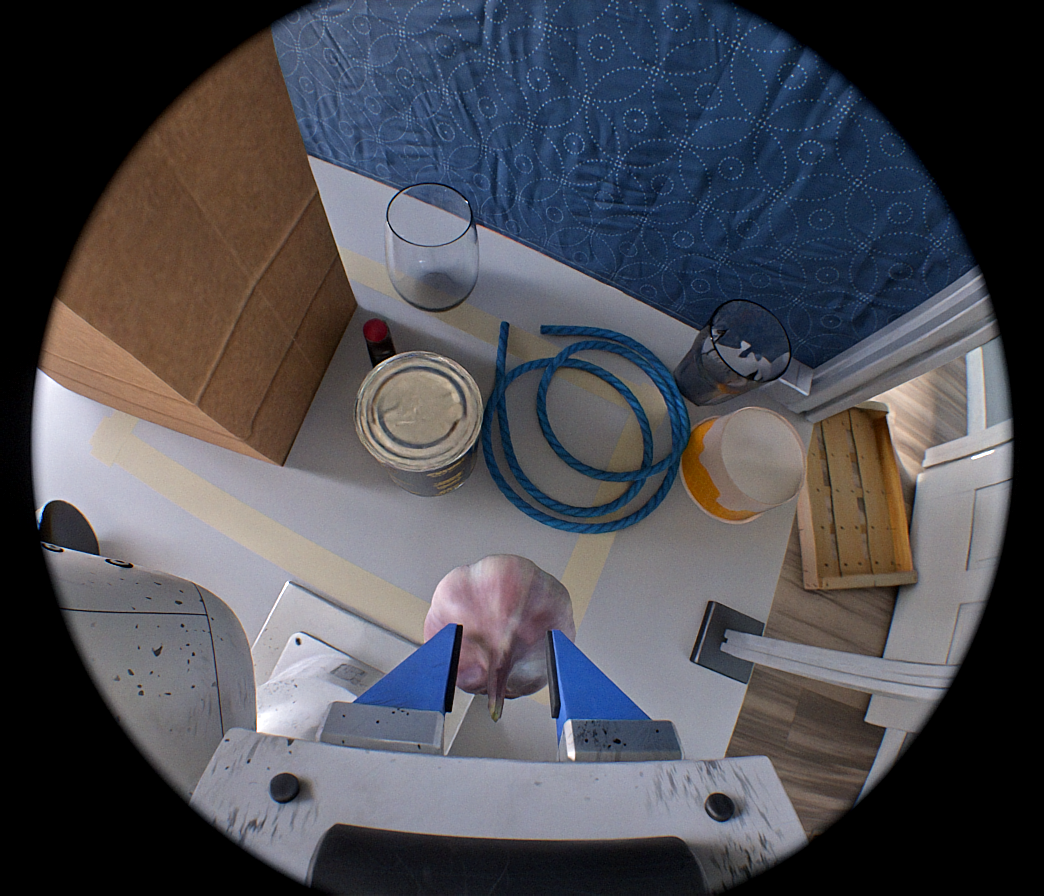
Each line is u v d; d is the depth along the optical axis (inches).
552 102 12.38
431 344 16.85
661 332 18.51
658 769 3.32
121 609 3.59
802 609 46.05
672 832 2.80
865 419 54.32
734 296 16.23
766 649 12.70
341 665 12.00
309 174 10.83
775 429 15.54
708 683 14.73
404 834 2.45
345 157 18.03
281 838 2.43
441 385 11.71
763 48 8.52
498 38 11.08
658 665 14.69
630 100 11.37
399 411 11.35
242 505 14.21
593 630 14.74
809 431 18.25
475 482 15.59
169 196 7.01
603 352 17.83
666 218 14.52
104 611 3.41
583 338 17.88
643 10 8.95
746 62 9.07
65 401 14.09
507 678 5.18
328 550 14.25
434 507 15.14
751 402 18.20
